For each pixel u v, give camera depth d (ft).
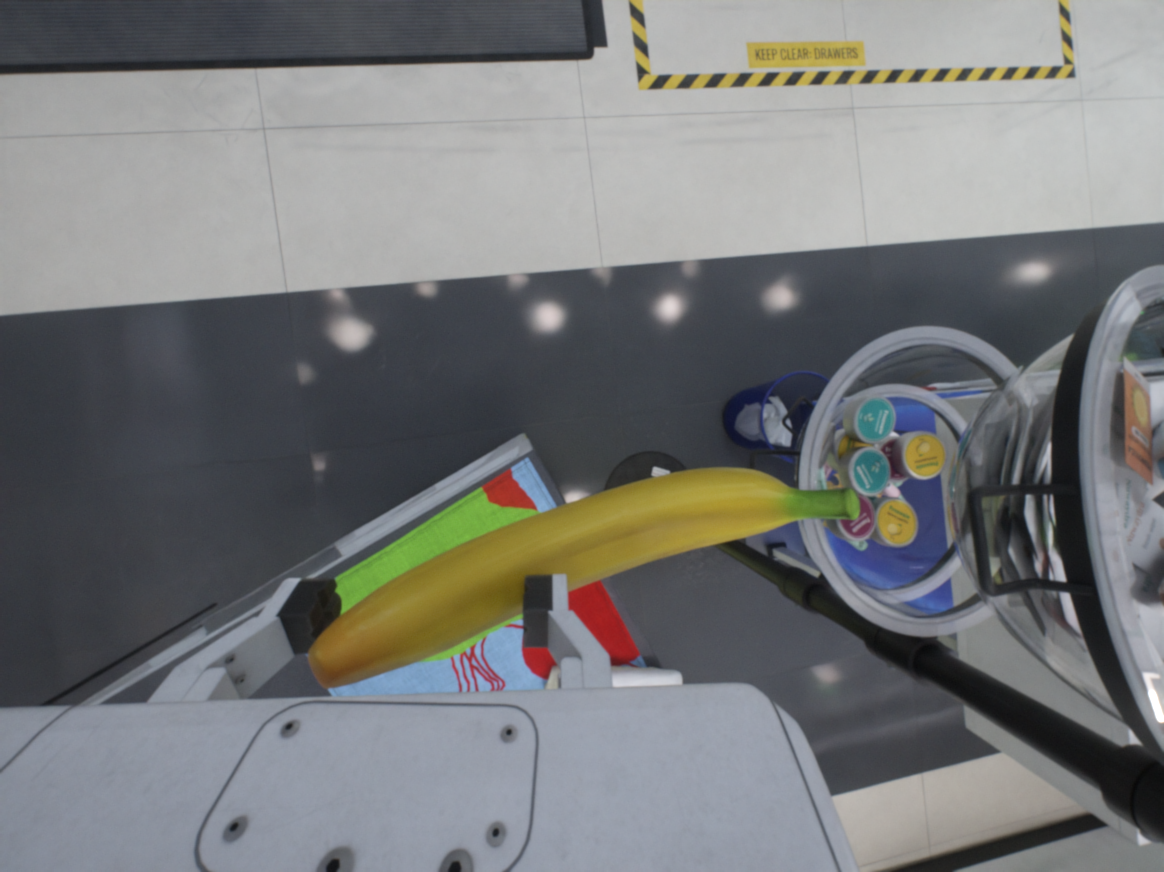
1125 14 5.732
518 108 4.720
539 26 4.718
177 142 4.292
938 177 5.399
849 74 5.222
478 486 1.497
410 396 4.610
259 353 4.412
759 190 5.094
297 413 4.466
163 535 4.318
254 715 0.322
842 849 0.269
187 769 0.290
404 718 0.323
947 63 5.396
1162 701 1.888
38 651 4.189
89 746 0.299
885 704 5.393
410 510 2.320
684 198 4.976
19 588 4.162
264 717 0.321
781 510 0.579
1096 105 5.690
